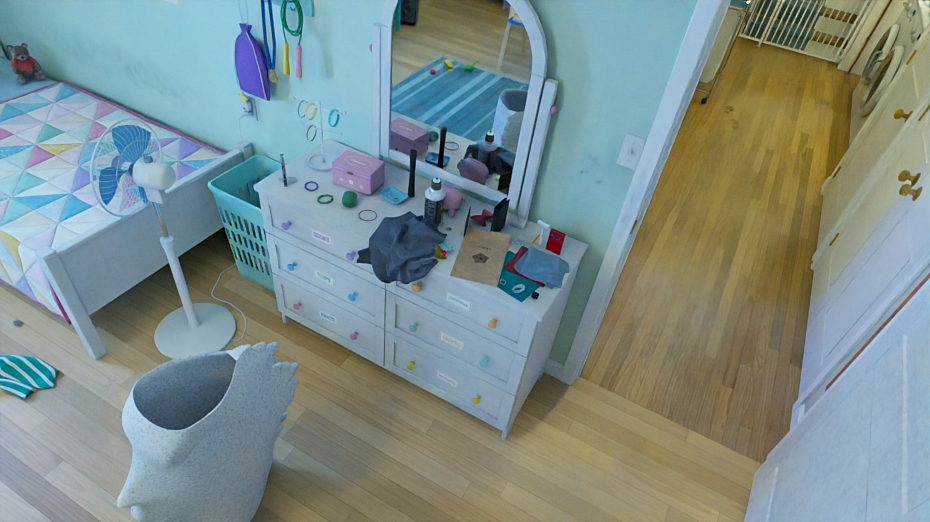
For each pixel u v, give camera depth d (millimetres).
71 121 2908
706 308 3142
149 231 2470
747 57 6051
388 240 2021
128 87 3038
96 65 3065
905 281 2114
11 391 2305
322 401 2459
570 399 2603
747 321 3101
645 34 1651
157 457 1561
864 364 1833
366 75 2225
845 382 1916
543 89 1844
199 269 2954
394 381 2574
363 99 2301
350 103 2347
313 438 2329
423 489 2220
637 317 3034
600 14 1680
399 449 2333
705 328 3028
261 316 2768
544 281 1947
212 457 1687
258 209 2473
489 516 2170
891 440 1439
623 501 2271
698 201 3918
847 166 3838
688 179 4115
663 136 1780
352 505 2146
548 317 2050
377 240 2026
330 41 2216
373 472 2250
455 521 2143
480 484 2260
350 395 2496
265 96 2473
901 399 1489
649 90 1736
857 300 2549
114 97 3155
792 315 3174
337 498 2159
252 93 2510
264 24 2263
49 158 2664
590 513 2221
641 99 1763
